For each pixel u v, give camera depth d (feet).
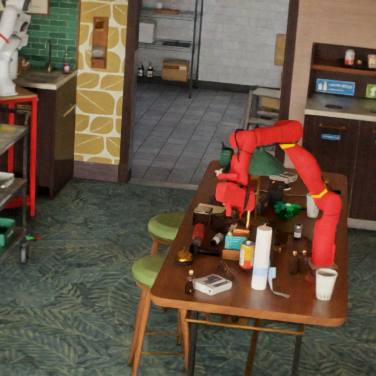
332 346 18.437
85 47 26.001
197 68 38.288
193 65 38.424
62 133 25.420
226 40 37.927
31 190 23.612
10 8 22.213
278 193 16.609
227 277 13.788
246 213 16.360
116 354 17.613
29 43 26.162
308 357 17.962
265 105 34.047
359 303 20.376
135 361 16.148
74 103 26.310
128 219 24.243
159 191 26.426
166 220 18.043
